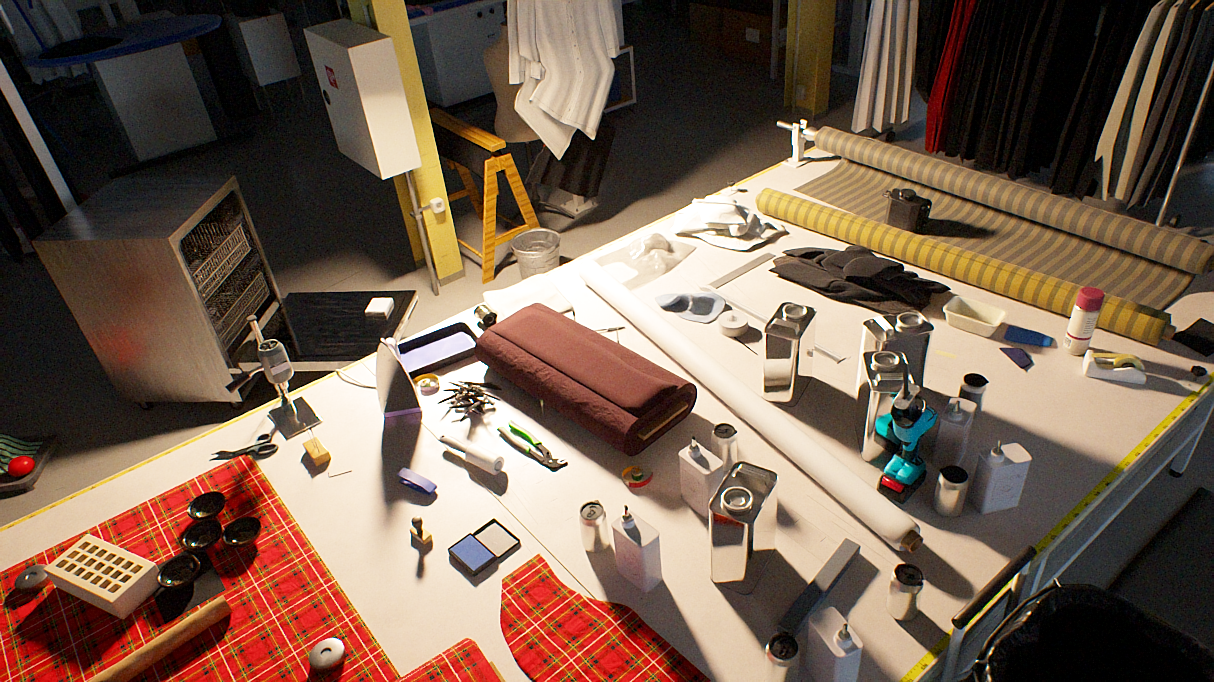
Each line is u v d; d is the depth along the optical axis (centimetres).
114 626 195.3
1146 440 217.3
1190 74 404.8
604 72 454.5
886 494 207.3
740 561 182.0
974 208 317.0
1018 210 291.5
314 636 188.5
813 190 345.1
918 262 288.1
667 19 881.7
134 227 352.8
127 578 199.8
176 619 195.4
